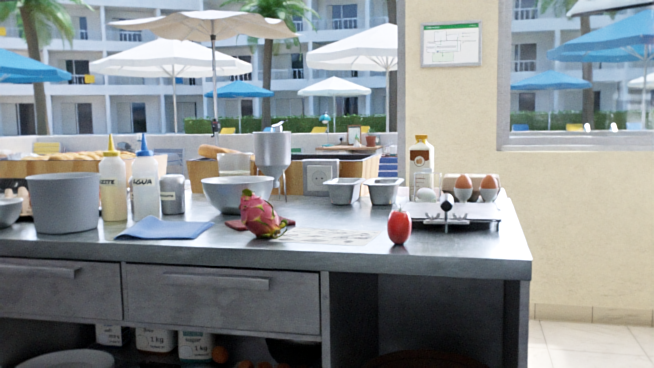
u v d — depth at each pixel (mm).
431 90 3383
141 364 1709
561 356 2876
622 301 3264
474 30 3285
